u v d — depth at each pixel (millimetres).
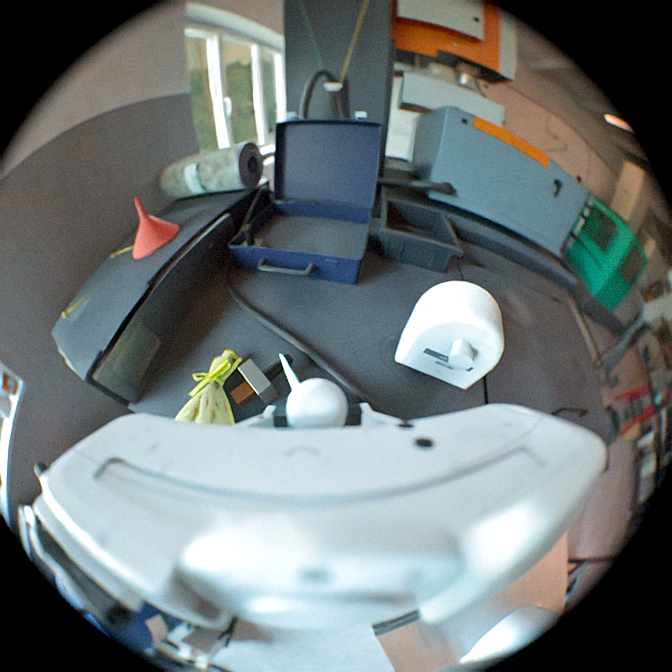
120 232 542
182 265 346
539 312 409
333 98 461
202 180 460
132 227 594
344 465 55
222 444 63
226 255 480
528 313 403
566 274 485
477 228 562
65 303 363
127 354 261
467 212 700
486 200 508
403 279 451
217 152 414
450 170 483
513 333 362
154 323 307
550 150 947
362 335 364
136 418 69
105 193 391
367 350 347
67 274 347
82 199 301
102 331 229
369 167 467
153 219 335
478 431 62
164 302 322
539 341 349
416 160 820
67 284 357
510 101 794
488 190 477
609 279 838
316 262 404
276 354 343
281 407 123
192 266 375
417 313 271
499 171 403
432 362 284
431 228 569
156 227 341
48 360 297
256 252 416
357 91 458
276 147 452
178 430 68
